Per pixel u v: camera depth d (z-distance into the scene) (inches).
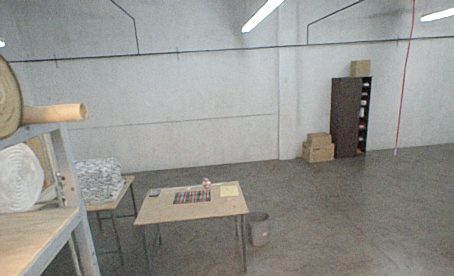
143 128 243.78
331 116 255.55
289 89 242.93
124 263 128.77
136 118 240.79
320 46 240.18
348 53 244.34
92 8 214.45
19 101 24.08
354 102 239.05
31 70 221.09
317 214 160.67
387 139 271.30
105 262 130.34
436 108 267.64
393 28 242.44
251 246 135.28
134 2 216.28
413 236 134.88
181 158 254.90
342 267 117.30
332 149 248.19
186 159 255.66
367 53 246.08
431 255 121.00
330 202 173.78
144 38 224.04
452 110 269.99
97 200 120.44
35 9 210.72
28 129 27.97
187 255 131.61
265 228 133.24
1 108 21.44
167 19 221.97
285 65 236.89
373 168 225.17
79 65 224.55
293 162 251.89
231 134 253.55
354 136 247.80
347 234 139.89
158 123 243.94
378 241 132.83
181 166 257.02
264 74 241.79
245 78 241.04
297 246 133.03
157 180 229.39
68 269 127.09
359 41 234.28
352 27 238.59
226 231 149.42
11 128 22.50
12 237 30.73
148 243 143.11
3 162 63.50
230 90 242.54
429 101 264.88
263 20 229.62
